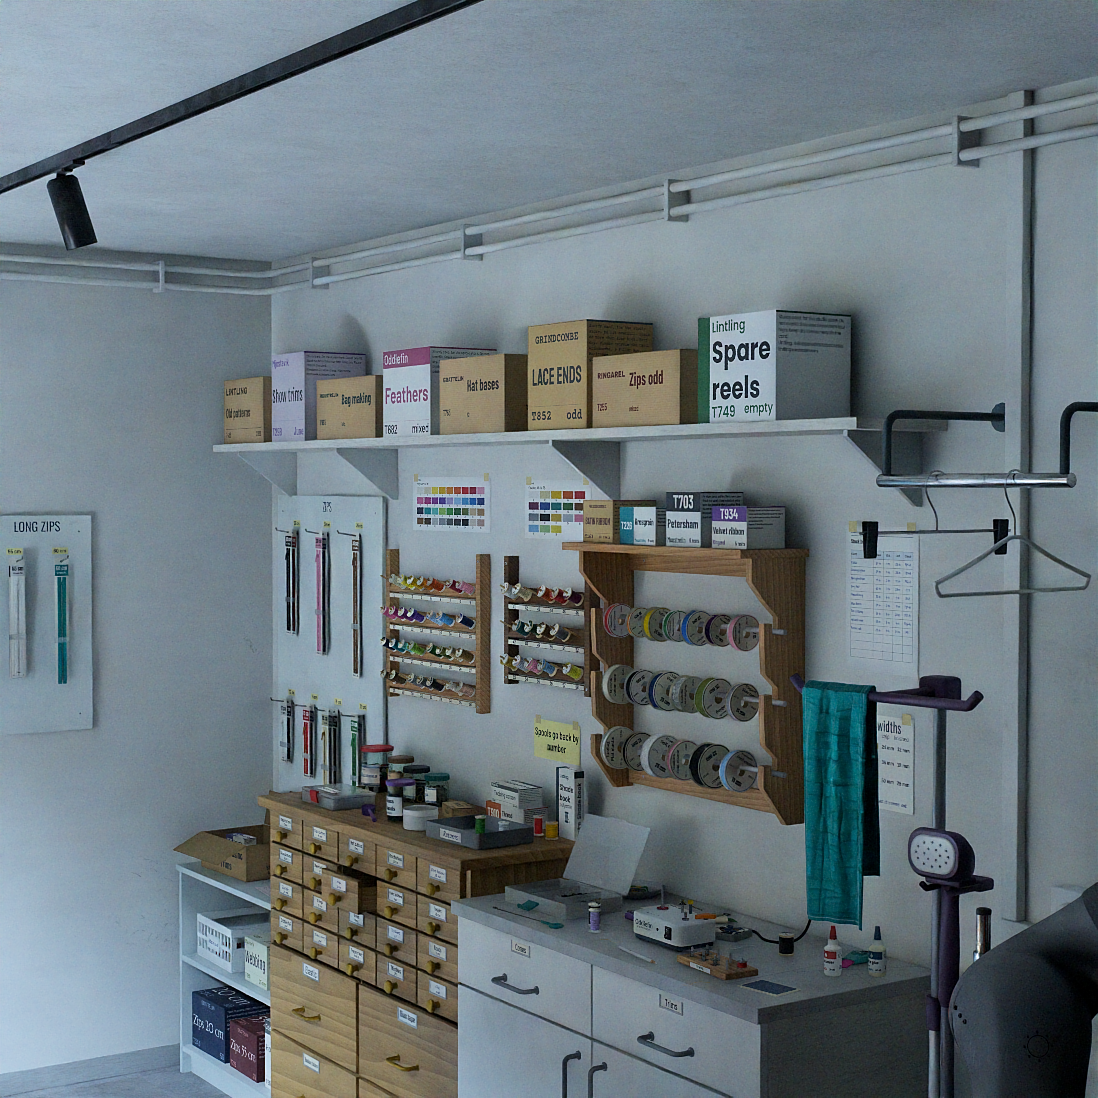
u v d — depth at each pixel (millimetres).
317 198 4843
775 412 3786
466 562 5215
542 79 3425
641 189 4520
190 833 6096
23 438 5760
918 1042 3705
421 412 4952
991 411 3610
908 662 3802
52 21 3002
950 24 3014
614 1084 3869
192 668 6084
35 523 5767
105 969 5950
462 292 5208
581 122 3828
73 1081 5896
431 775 5118
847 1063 3603
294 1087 5210
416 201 4891
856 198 3908
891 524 3839
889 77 3404
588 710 4740
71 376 5837
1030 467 3532
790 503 4094
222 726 6147
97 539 5897
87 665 5870
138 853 6000
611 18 2978
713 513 4070
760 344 3821
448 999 4511
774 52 3210
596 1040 3935
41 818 5823
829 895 3190
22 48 3187
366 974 4851
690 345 4374
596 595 4681
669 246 4433
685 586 4405
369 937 4834
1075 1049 2317
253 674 6203
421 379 4949
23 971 5804
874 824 3159
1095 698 3415
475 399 4721
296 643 6050
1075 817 3458
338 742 5821
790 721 4043
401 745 5535
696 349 4356
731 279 4247
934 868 3095
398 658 5470
